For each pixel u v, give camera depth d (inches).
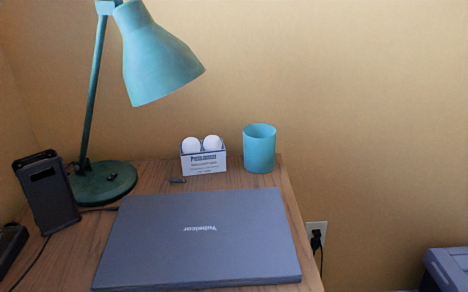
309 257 24.20
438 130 38.00
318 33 32.01
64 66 32.25
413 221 44.71
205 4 30.22
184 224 26.13
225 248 23.97
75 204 26.85
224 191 29.49
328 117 36.45
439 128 37.88
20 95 33.40
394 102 35.99
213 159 32.73
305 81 34.29
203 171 33.20
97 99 34.05
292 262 22.78
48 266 24.07
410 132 37.93
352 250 46.79
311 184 40.78
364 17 31.51
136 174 32.36
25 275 23.45
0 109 30.28
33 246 25.73
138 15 21.89
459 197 43.07
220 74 33.46
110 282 21.77
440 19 31.98
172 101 34.58
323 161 39.23
